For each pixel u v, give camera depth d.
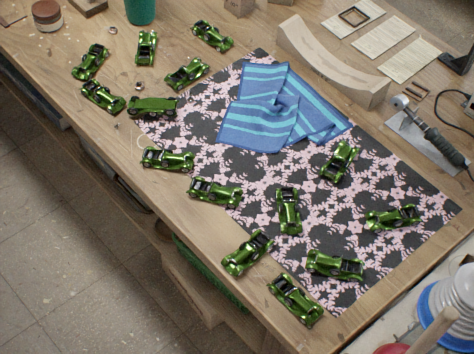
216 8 1.568
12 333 1.912
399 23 1.557
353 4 1.595
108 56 1.464
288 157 1.322
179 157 1.277
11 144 2.300
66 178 2.227
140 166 1.297
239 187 1.276
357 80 1.409
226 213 1.243
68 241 2.091
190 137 1.342
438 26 2.732
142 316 1.958
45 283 2.006
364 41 1.518
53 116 2.026
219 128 1.358
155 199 1.255
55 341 1.904
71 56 1.459
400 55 1.496
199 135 1.345
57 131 2.065
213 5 1.573
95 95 1.363
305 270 1.180
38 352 1.883
